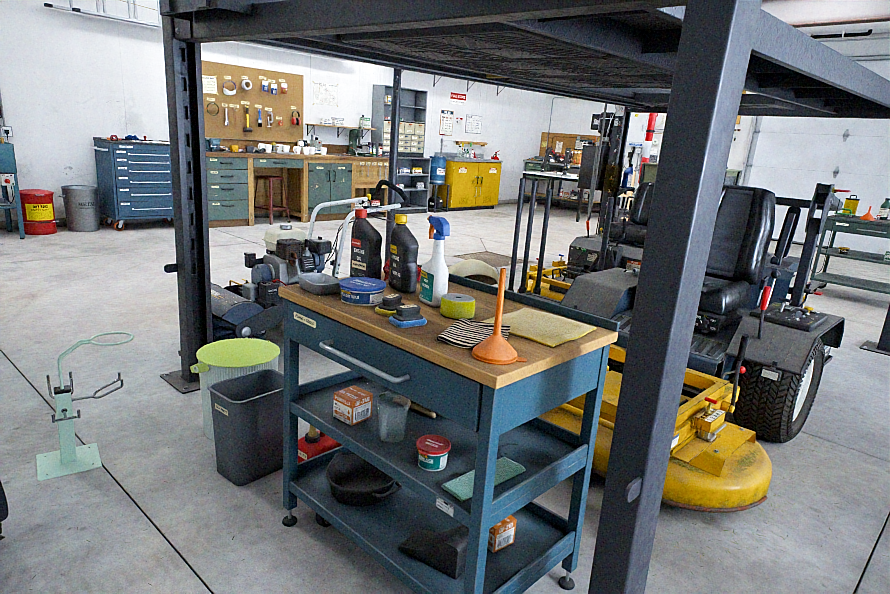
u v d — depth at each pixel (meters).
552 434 1.873
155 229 6.969
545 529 1.897
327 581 1.857
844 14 5.144
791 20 5.401
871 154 8.860
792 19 5.395
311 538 2.039
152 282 4.864
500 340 1.403
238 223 7.576
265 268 3.733
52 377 3.083
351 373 2.157
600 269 4.071
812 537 2.270
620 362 3.176
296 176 8.295
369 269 1.961
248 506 2.181
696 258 1.286
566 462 1.684
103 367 3.239
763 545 2.198
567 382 1.578
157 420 2.733
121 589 1.779
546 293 4.853
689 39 1.179
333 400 1.993
